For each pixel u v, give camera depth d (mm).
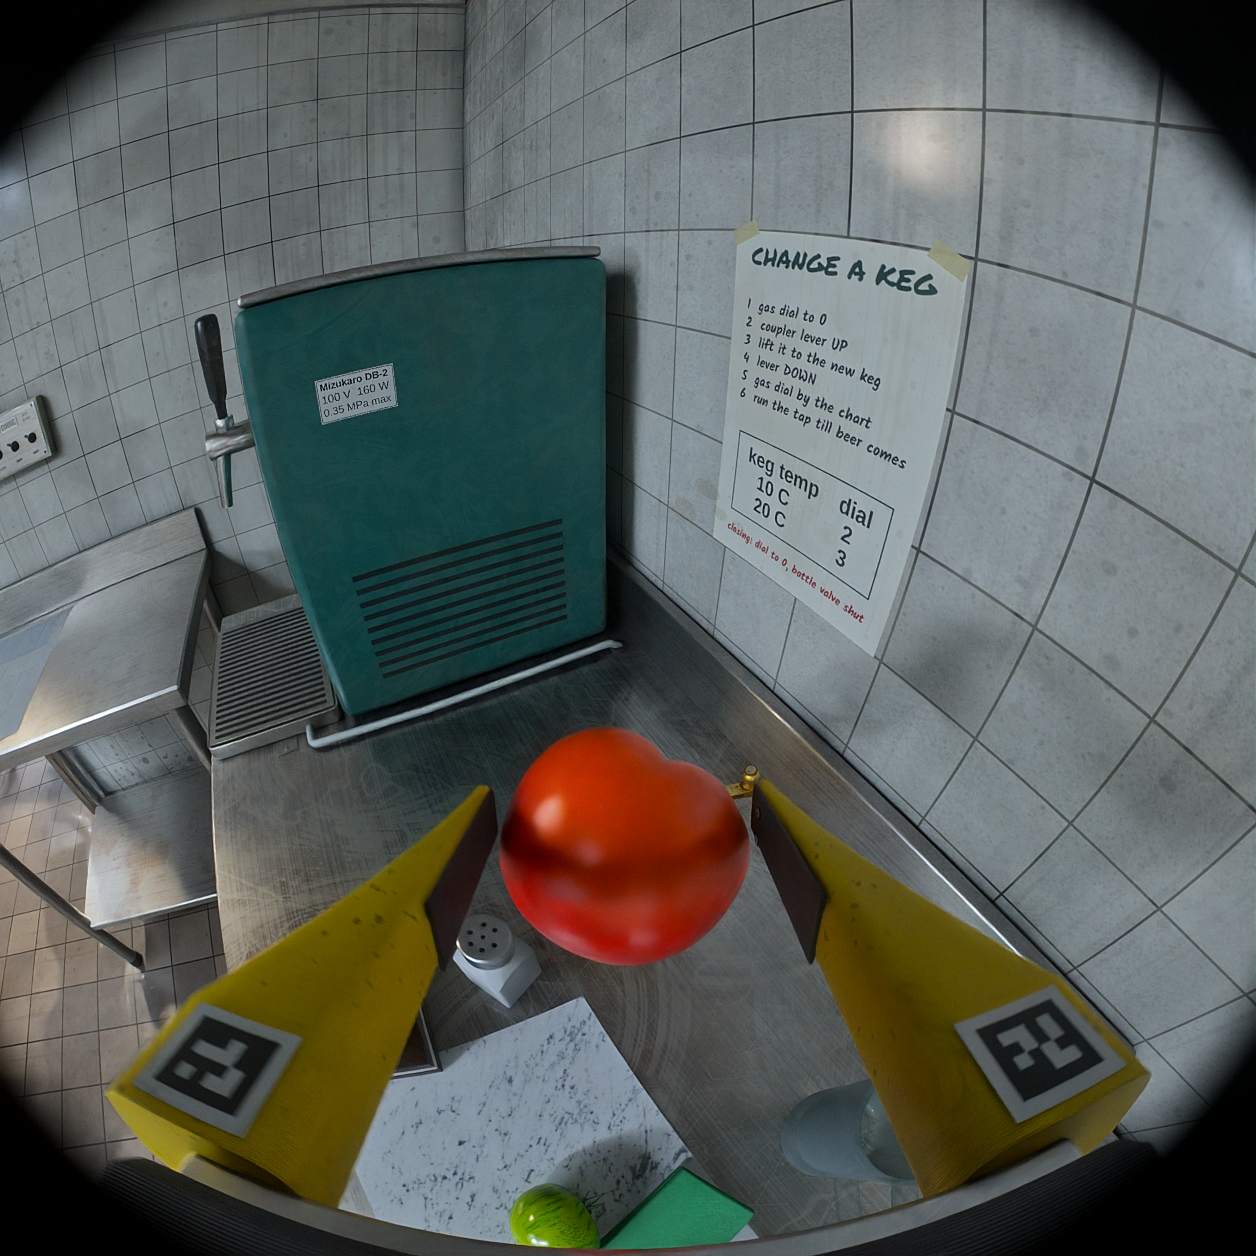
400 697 608
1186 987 159
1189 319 127
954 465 293
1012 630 285
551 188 589
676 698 650
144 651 689
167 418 796
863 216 272
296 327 355
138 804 1032
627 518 699
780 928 414
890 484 341
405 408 446
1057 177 151
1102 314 169
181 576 878
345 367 397
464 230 920
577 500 593
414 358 425
